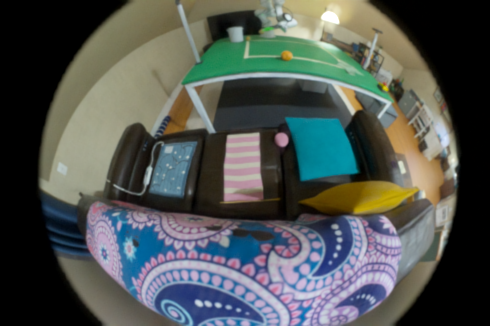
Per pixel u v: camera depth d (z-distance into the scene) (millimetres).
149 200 699
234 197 650
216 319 113
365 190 262
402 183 343
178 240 193
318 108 1098
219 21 1176
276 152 738
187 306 122
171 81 1558
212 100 1597
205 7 763
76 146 325
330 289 119
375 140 470
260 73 554
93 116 458
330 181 637
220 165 727
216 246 187
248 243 196
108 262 145
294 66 519
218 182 690
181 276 146
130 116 959
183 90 1859
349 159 595
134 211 260
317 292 119
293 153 715
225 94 1282
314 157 612
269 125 1055
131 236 189
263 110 1128
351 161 597
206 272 151
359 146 604
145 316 131
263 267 152
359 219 197
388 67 1082
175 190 689
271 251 177
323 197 389
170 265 156
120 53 390
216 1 648
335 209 291
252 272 147
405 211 163
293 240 190
